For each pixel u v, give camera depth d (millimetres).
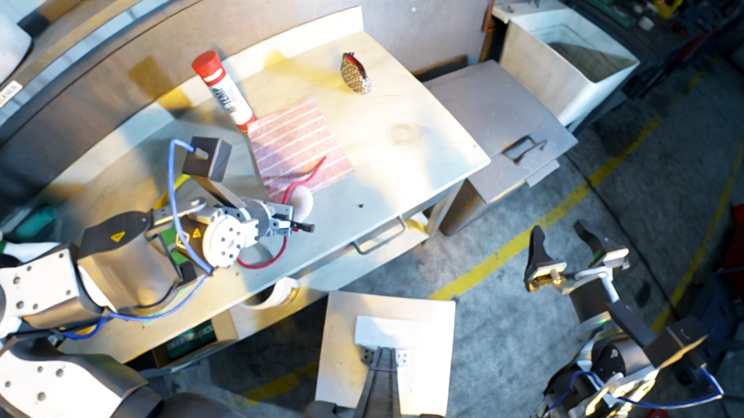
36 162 415
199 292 446
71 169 502
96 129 498
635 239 1340
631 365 172
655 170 1552
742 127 1826
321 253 477
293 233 493
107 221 169
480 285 1293
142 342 398
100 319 152
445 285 1301
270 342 1196
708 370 821
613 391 167
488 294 1273
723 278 1158
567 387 230
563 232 1387
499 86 938
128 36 396
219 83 443
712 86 2132
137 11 370
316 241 486
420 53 1010
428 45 989
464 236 1401
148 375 772
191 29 486
